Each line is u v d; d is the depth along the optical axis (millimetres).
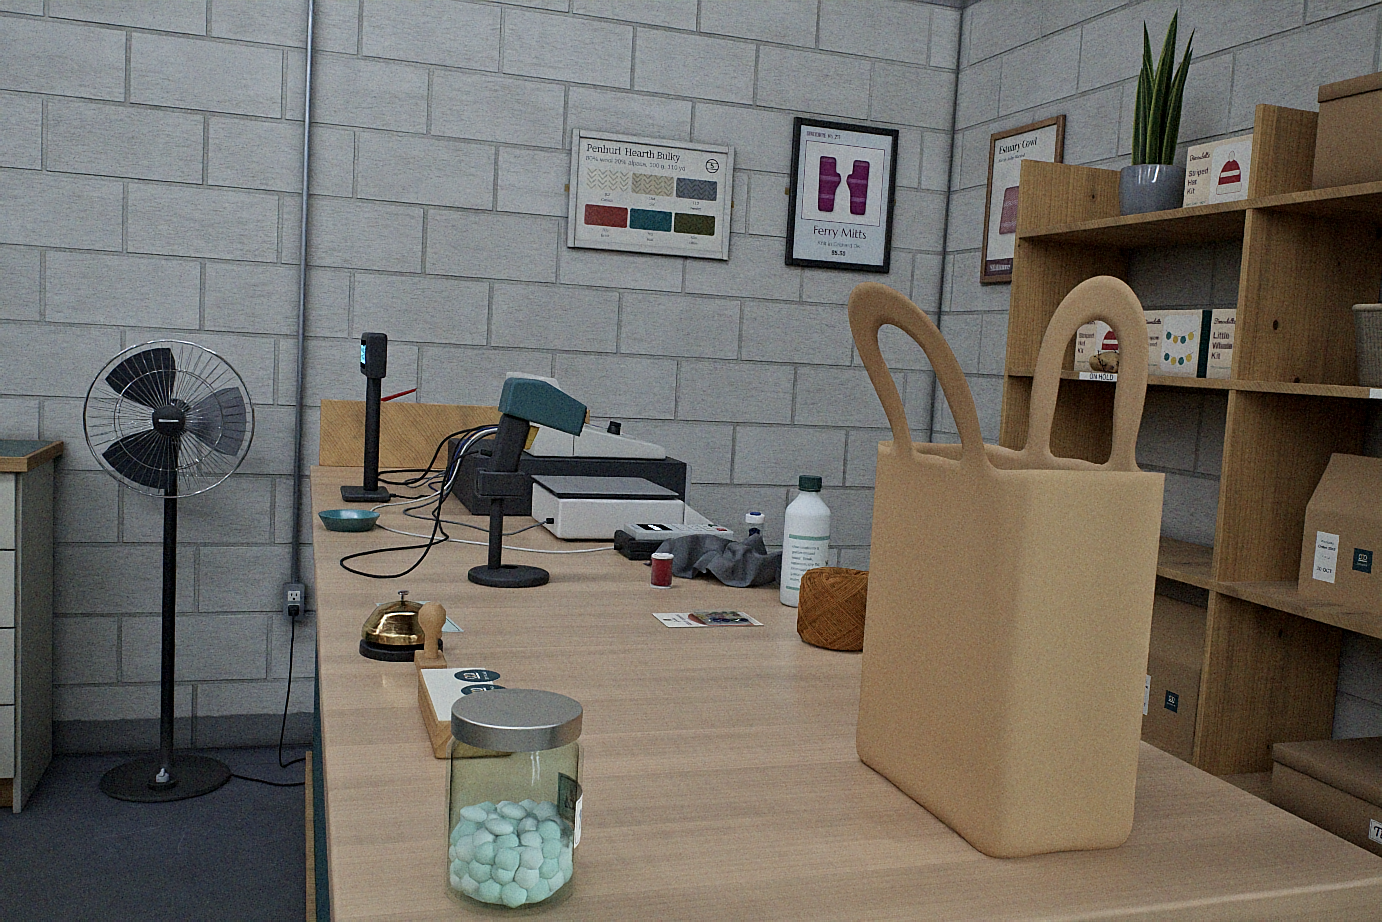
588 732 991
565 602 1487
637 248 3683
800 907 696
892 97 3916
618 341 3717
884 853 780
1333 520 2179
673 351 3774
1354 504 2147
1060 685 779
